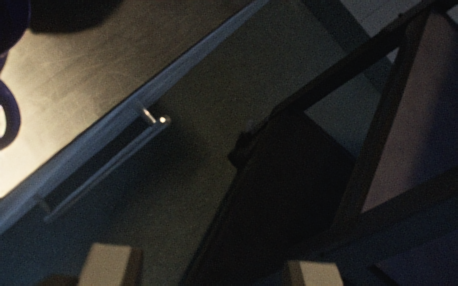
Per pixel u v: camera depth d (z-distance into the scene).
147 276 1.653
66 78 0.631
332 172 1.829
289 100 1.799
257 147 1.759
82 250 1.588
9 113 0.478
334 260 1.089
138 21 0.701
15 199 0.972
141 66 0.682
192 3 0.751
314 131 1.850
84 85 0.639
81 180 1.654
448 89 1.398
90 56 0.654
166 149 1.821
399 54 1.404
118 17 0.690
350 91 2.303
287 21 2.265
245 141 1.901
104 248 0.100
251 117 2.022
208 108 1.948
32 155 0.584
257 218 1.639
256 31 2.169
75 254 1.574
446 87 1.396
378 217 1.025
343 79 1.732
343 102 2.263
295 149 1.788
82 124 0.622
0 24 0.534
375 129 1.254
